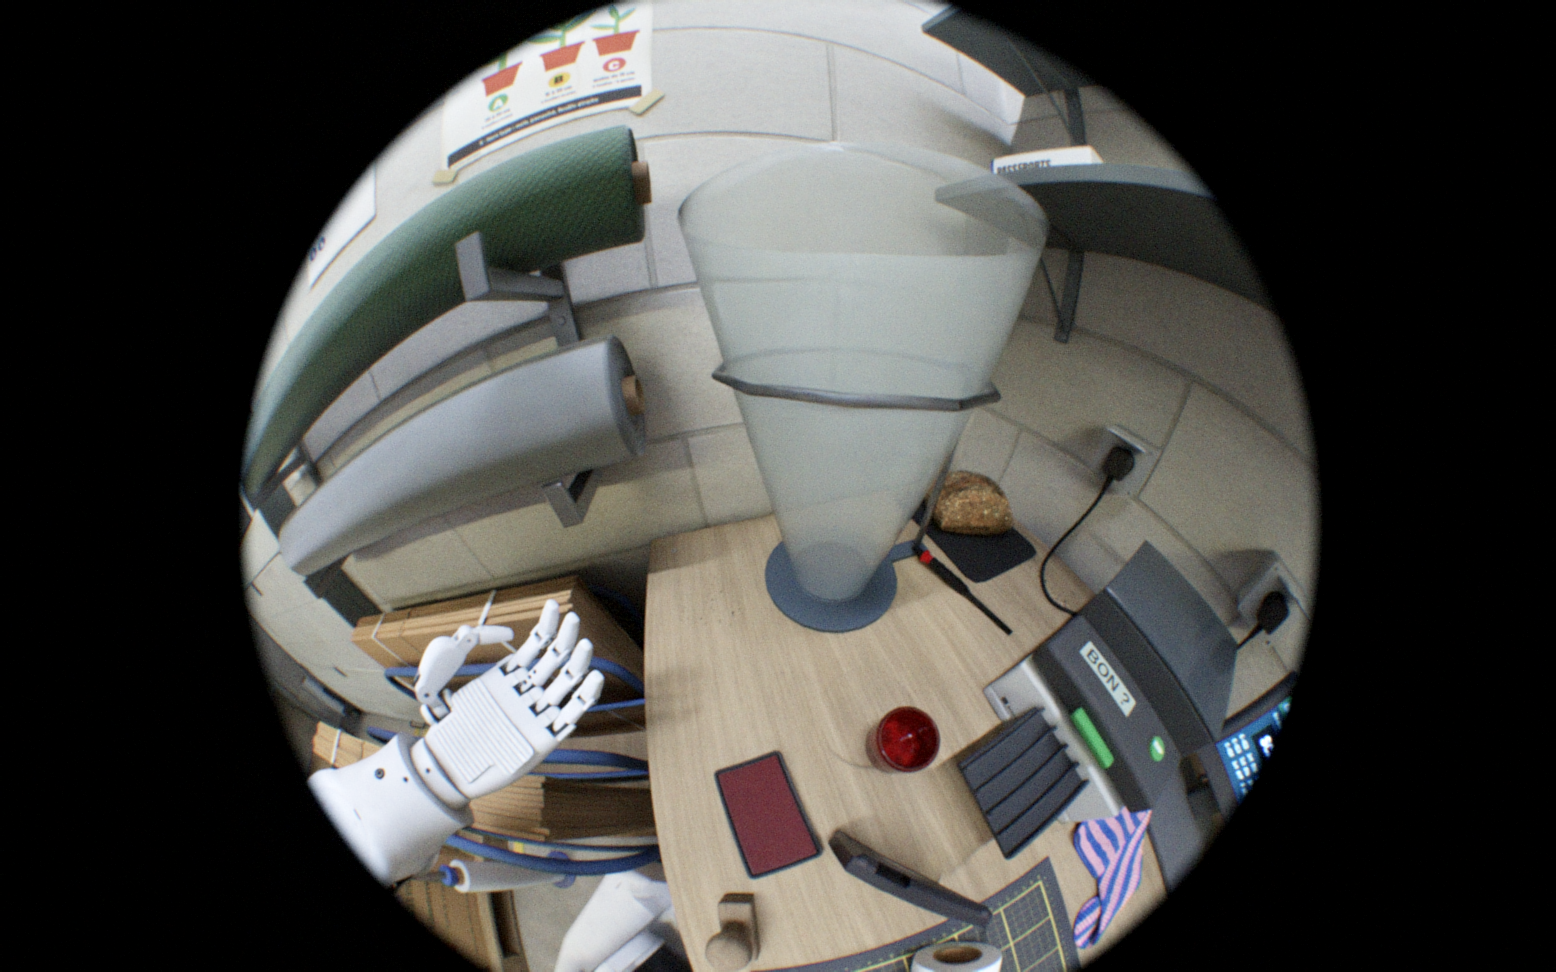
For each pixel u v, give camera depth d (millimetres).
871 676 293
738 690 288
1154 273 113
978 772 154
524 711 137
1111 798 83
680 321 318
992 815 124
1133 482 236
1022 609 335
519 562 455
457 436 180
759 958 75
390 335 104
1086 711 131
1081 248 193
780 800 193
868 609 355
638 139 147
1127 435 231
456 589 431
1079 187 79
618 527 484
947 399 135
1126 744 90
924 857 141
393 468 155
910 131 180
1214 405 104
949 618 341
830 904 118
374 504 153
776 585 392
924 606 360
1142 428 226
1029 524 478
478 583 445
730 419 427
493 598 369
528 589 386
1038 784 130
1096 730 117
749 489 520
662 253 257
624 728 759
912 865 137
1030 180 113
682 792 202
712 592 395
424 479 178
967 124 156
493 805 137
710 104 133
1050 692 177
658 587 403
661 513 495
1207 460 132
